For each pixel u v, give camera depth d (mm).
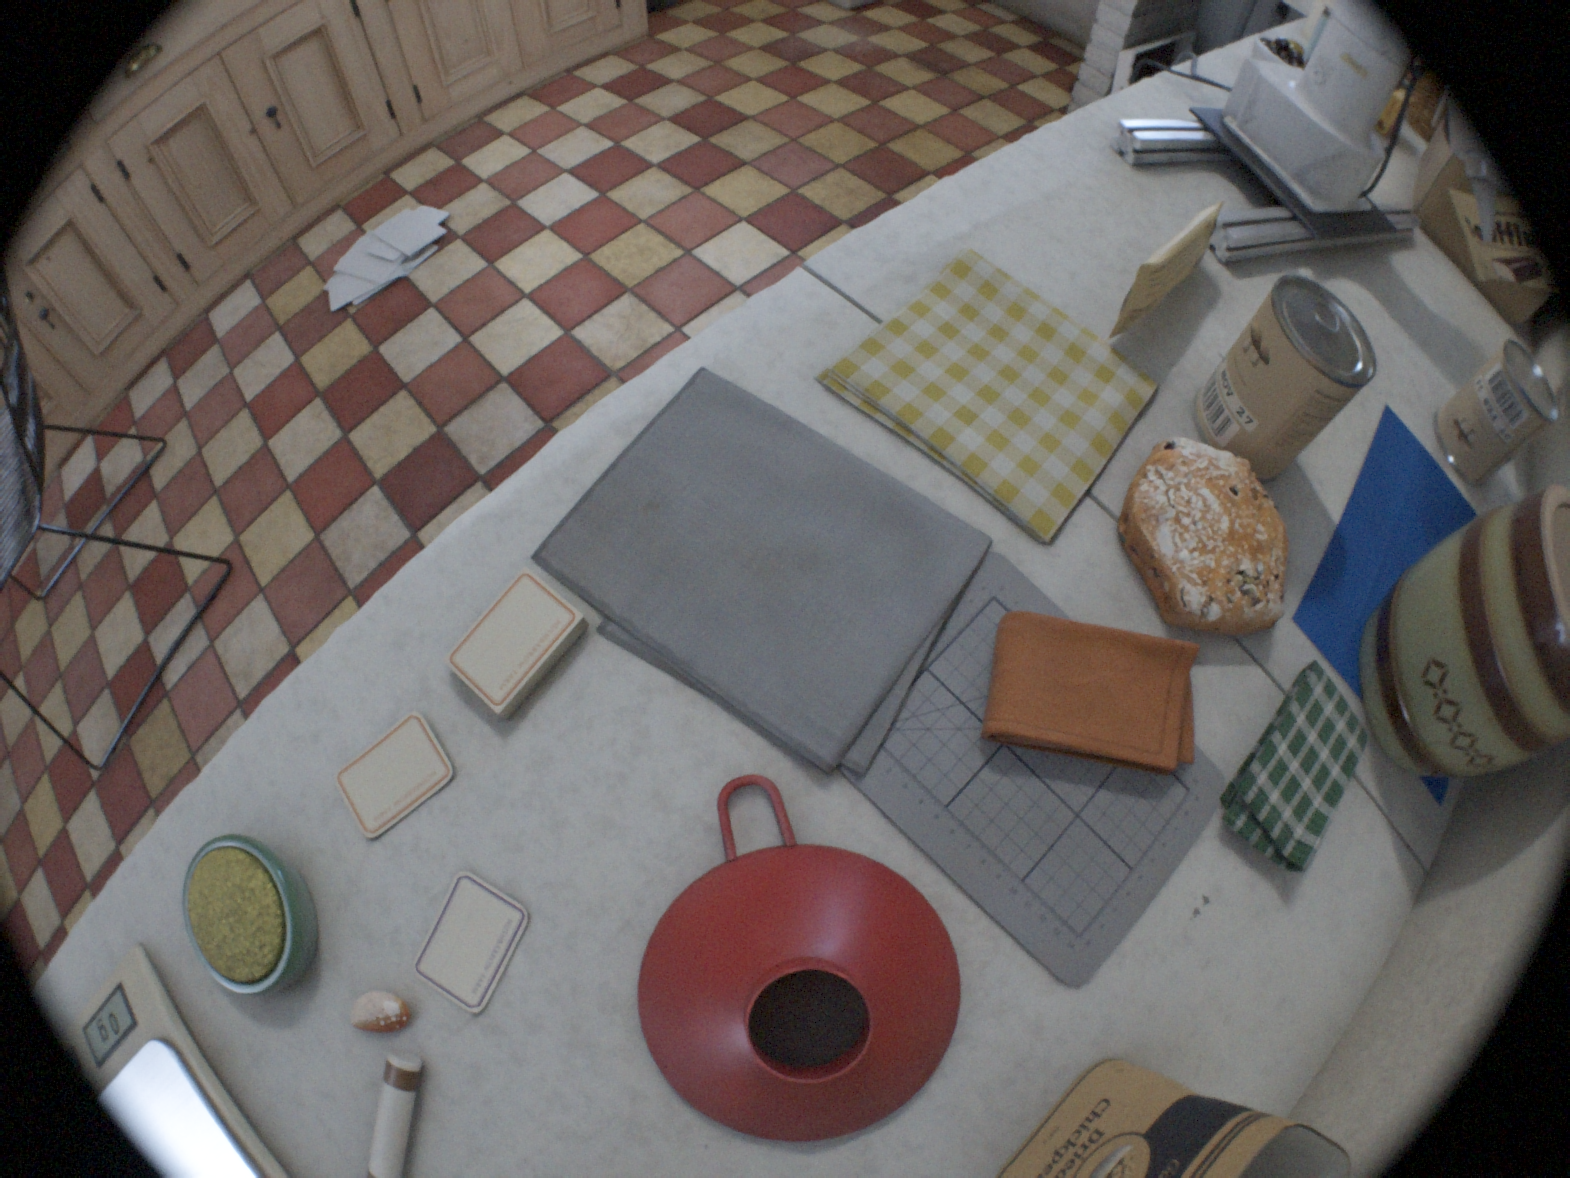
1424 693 278
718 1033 259
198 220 1264
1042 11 1955
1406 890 298
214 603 1171
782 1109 255
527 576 348
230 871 271
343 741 330
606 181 1567
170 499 1255
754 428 390
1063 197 481
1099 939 299
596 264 1461
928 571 360
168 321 1384
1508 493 406
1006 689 324
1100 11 1368
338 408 1328
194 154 1129
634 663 349
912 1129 270
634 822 322
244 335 1420
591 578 360
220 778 318
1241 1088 266
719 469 381
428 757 327
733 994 262
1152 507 347
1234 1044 276
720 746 335
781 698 338
